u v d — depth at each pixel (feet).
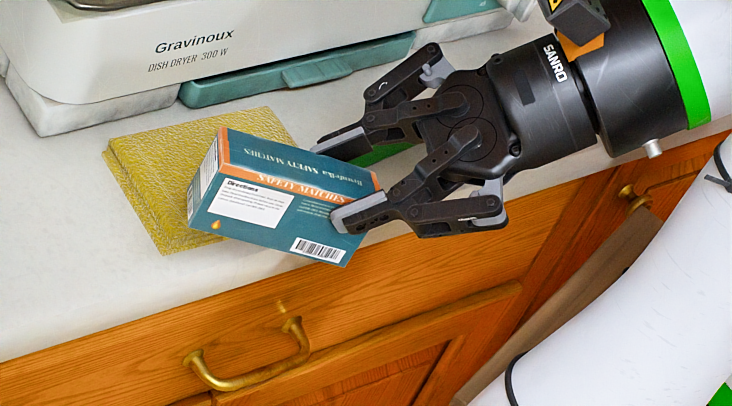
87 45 3.541
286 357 4.422
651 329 3.000
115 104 3.813
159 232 3.688
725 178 2.895
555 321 4.502
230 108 4.075
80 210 3.687
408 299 4.596
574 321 3.164
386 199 3.248
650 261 3.032
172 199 3.720
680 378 3.011
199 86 3.920
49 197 3.682
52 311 3.469
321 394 4.832
